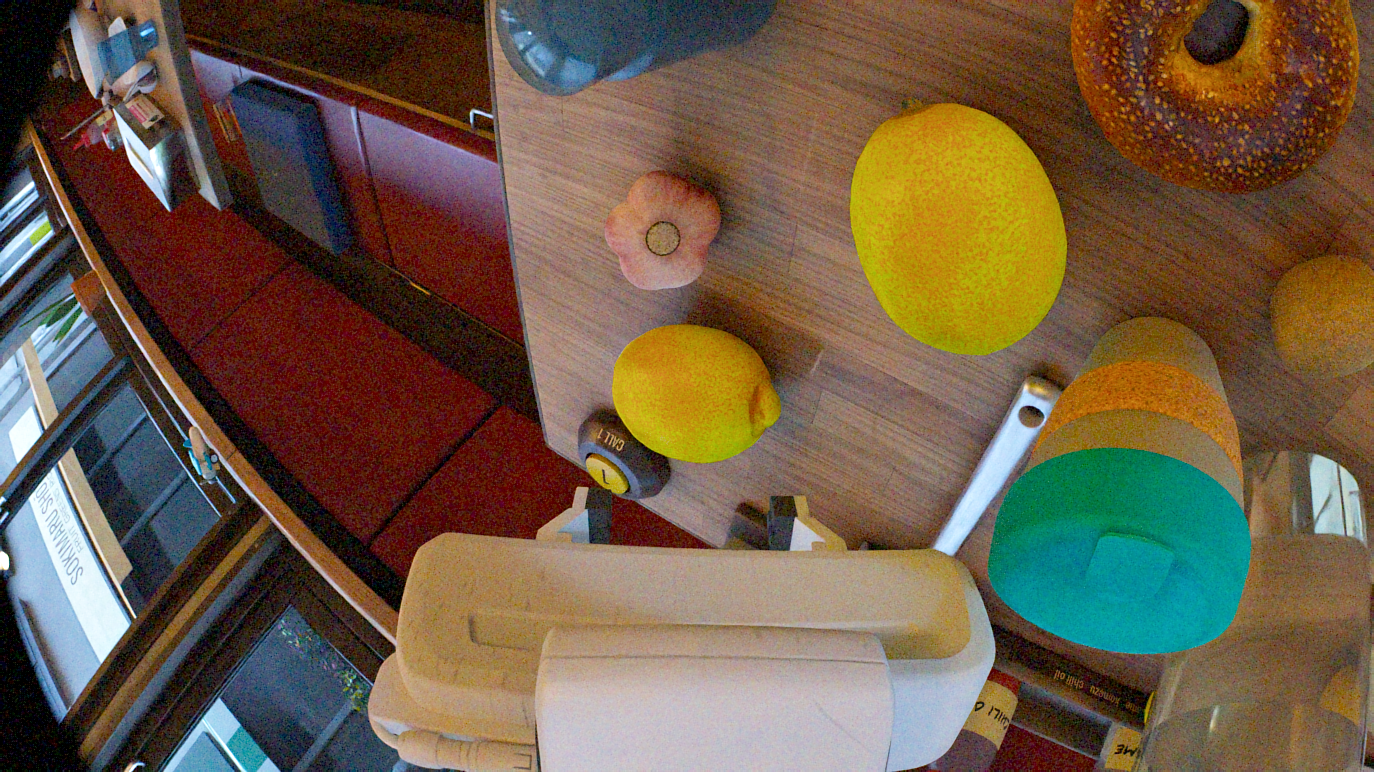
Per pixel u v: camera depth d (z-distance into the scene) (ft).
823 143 0.927
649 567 0.756
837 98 0.869
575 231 1.320
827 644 0.389
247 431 3.323
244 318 3.720
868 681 0.369
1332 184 0.569
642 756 0.349
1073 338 0.917
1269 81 0.493
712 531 1.839
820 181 0.972
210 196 2.601
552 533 0.824
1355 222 0.573
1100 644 0.720
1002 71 0.730
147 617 2.425
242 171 4.487
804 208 1.018
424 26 3.824
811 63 0.851
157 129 2.258
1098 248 0.811
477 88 3.233
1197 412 0.636
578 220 1.294
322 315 3.820
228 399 3.311
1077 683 1.374
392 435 3.347
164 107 2.347
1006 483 1.086
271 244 4.202
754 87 0.919
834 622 0.707
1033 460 0.725
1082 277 0.850
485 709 0.575
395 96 3.155
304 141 3.248
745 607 0.716
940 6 0.714
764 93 0.918
